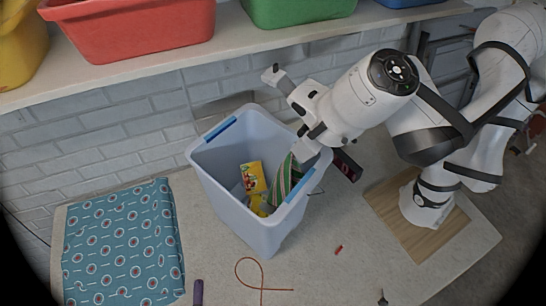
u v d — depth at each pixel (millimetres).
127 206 897
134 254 772
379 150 1114
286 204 575
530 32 363
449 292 1262
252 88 954
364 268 762
